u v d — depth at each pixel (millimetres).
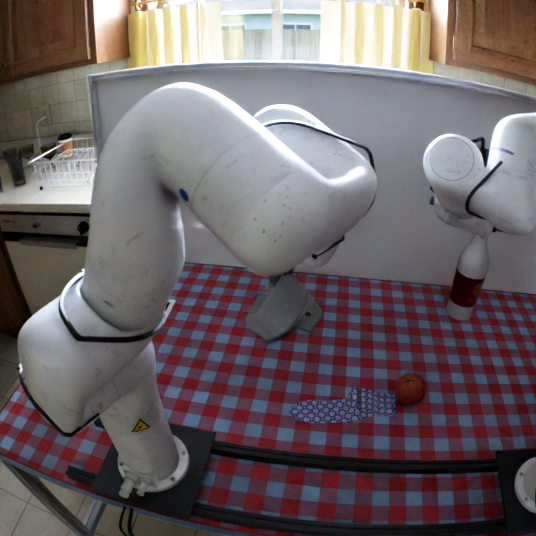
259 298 1031
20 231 1418
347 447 675
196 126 264
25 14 1164
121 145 262
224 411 751
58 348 299
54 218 1348
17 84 1668
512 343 874
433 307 1008
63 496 1246
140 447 516
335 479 620
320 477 625
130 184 270
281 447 681
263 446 683
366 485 605
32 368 305
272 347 902
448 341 897
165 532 1174
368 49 1371
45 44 1242
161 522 1208
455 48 1042
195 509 554
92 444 667
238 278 1130
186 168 268
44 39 1229
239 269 1168
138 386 472
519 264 1002
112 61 1559
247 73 867
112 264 287
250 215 254
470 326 938
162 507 547
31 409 721
